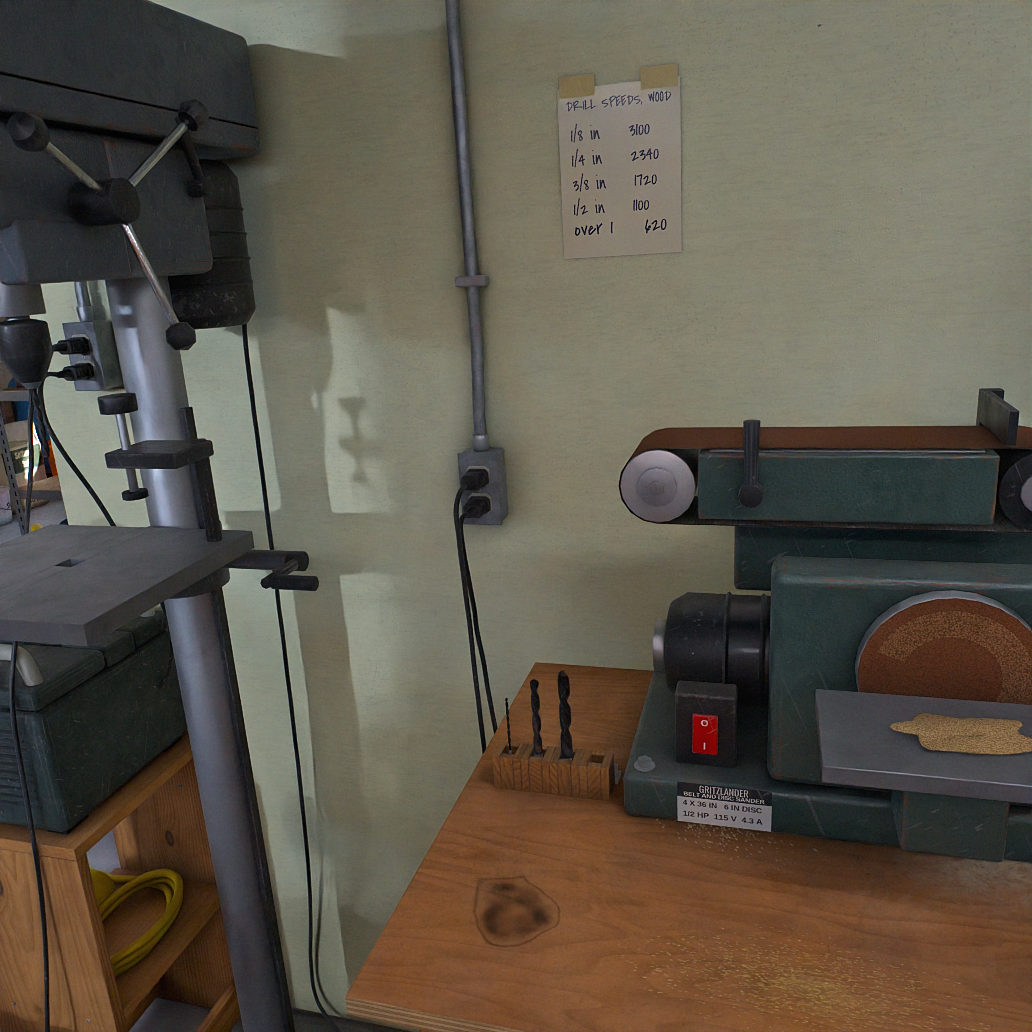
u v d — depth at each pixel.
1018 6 0.929
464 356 1.210
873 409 1.083
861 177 1.015
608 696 1.138
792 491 0.821
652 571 1.224
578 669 1.217
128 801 1.325
